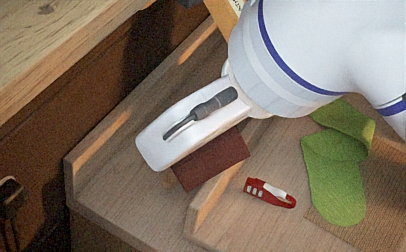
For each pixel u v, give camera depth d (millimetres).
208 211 863
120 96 909
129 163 939
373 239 879
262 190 885
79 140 855
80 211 898
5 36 257
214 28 1084
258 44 429
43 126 745
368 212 911
